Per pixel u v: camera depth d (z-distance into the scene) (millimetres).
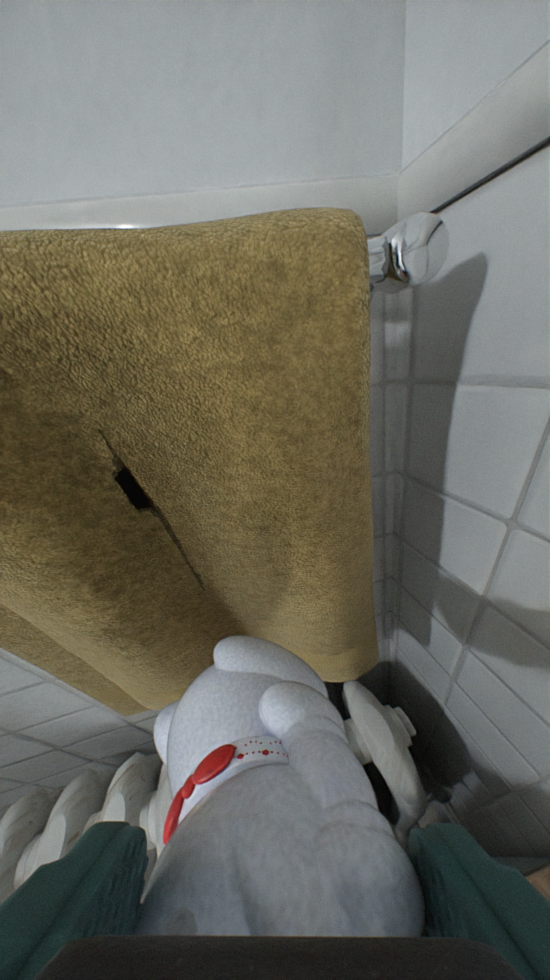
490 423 178
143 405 124
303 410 134
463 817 551
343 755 82
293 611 212
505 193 128
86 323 103
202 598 212
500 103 112
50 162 133
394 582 408
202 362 113
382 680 642
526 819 333
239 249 103
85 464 137
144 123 134
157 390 119
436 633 353
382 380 236
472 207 141
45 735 412
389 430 266
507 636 240
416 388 223
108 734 459
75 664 218
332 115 147
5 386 109
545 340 136
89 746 465
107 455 137
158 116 134
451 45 125
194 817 72
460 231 151
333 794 71
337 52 136
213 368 114
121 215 143
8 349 103
